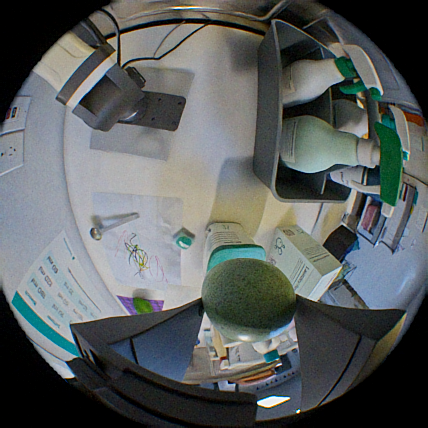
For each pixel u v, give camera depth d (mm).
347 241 368
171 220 318
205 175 292
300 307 59
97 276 339
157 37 135
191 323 63
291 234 341
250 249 233
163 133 232
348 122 155
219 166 290
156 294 419
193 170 284
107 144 215
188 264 379
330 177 238
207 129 256
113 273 356
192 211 319
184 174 284
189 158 273
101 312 290
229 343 261
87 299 246
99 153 228
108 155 235
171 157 266
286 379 2028
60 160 190
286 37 115
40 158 117
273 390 1421
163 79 186
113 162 244
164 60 174
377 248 1600
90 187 250
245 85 225
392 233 1211
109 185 260
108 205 276
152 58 145
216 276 81
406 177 772
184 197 303
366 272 1774
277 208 355
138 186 275
